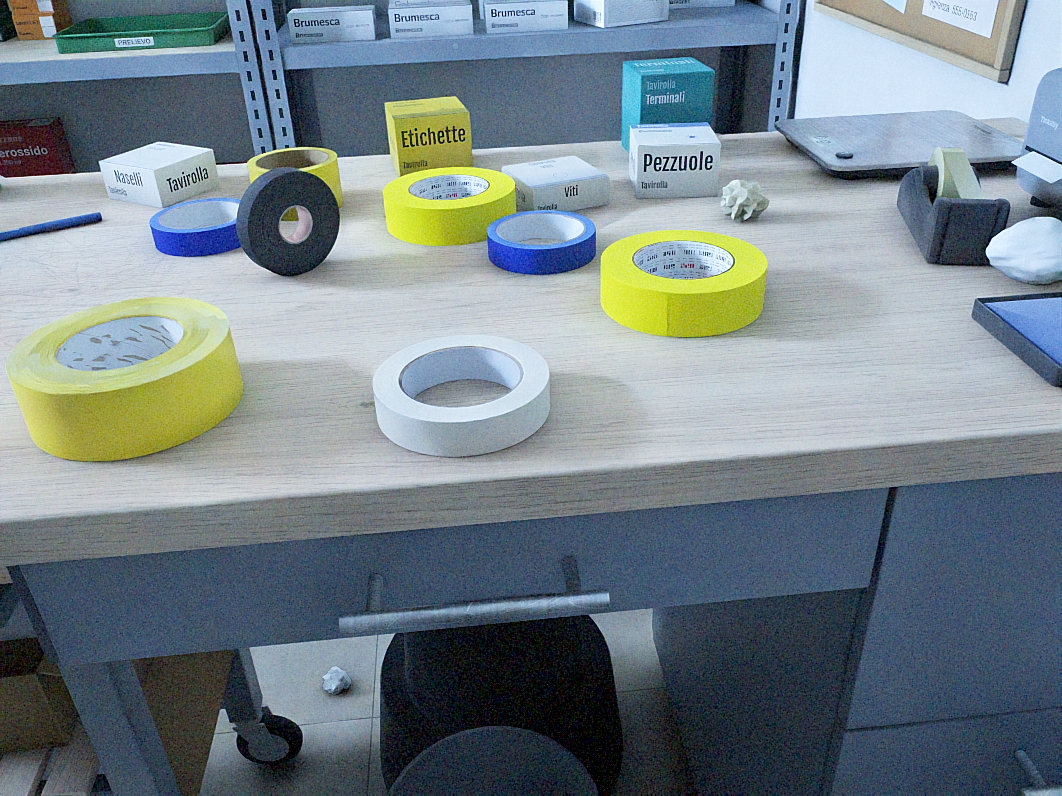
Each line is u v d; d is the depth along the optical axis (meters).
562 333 0.687
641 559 0.608
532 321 0.707
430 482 0.529
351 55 1.828
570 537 0.592
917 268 0.770
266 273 0.807
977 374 0.615
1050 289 0.726
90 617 0.586
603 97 2.314
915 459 0.556
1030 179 0.865
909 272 0.763
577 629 1.255
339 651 1.619
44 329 0.610
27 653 1.080
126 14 2.107
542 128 2.339
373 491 0.527
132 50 1.837
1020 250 0.709
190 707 1.156
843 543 0.619
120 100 2.201
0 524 0.512
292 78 2.215
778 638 0.866
